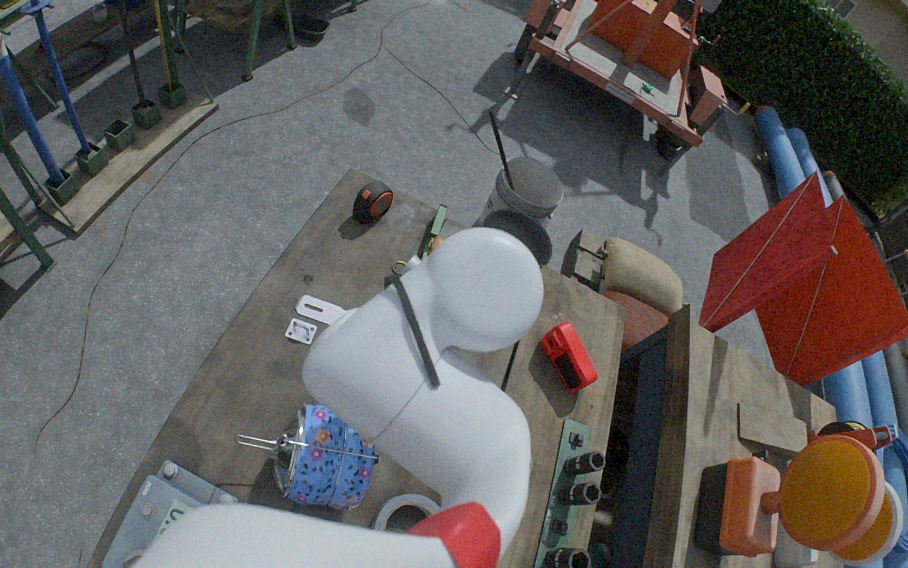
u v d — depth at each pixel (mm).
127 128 1496
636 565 683
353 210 837
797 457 589
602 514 1231
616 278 1772
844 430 803
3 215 1023
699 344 930
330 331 224
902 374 2390
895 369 2438
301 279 745
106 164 1470
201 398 587
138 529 414
